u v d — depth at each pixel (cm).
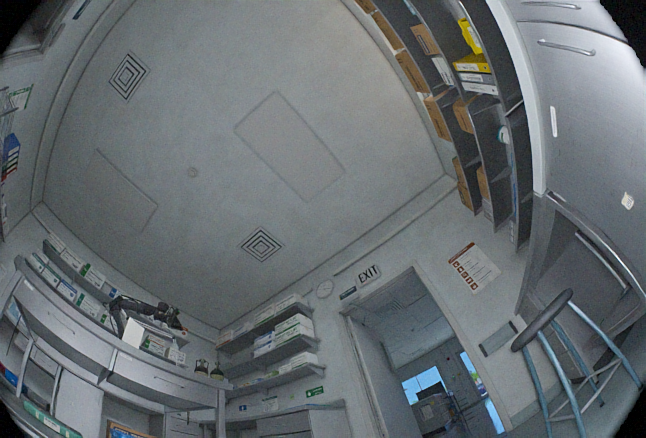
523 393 85.8
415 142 253.4
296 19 153.7
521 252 157.2
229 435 213.1
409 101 221.8
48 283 129.7
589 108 16.0
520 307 116.5
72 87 108.6
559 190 41.3
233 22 143.3
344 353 220.8
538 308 88.1
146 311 107.1
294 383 228.8
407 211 294.5
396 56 132.1
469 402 506.3
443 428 272.4
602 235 28.0
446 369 654.4
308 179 254.7
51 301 38.5
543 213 56.1
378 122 232.9
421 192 297.9
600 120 14.3
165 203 238.5
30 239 127.4
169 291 321.5
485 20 49.0
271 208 272.5
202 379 81.9
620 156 12.1
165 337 283.2
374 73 199.0
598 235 29.4
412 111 229.4
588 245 69.9
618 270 43.6
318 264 339.9
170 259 286.1
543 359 90.5
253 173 243.0
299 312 285.1
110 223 231.1
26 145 76.3
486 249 187.6
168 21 120.6
